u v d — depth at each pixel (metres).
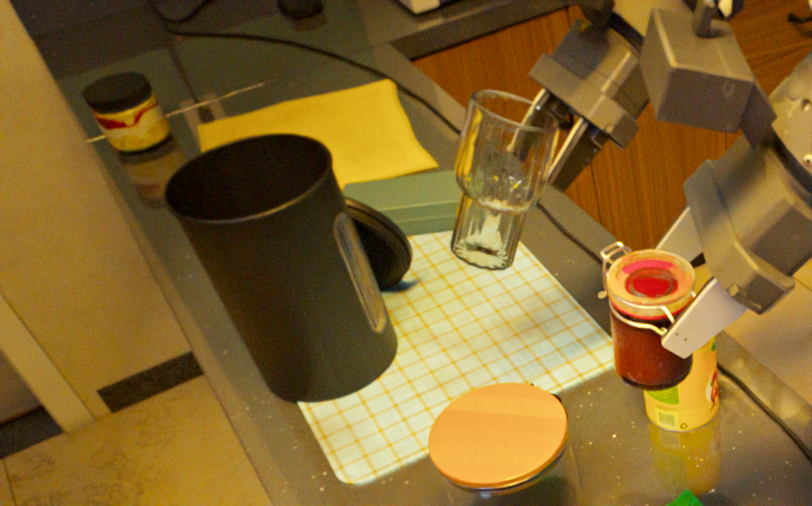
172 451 2.144
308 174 0.977
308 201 0.878
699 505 0.884
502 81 1.793
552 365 1.034
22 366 2.056
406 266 1.099
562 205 1.249
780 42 2.116
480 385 1.020
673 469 0.927
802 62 0.537
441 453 0.812
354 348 0.993
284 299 0.918
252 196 0.986
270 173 0.978
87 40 1.706
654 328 0.619
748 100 0.522
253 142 0.951
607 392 1.006
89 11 1.751
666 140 2.095
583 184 2.038
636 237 2.212
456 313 1.106
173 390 2.283
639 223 2.192
